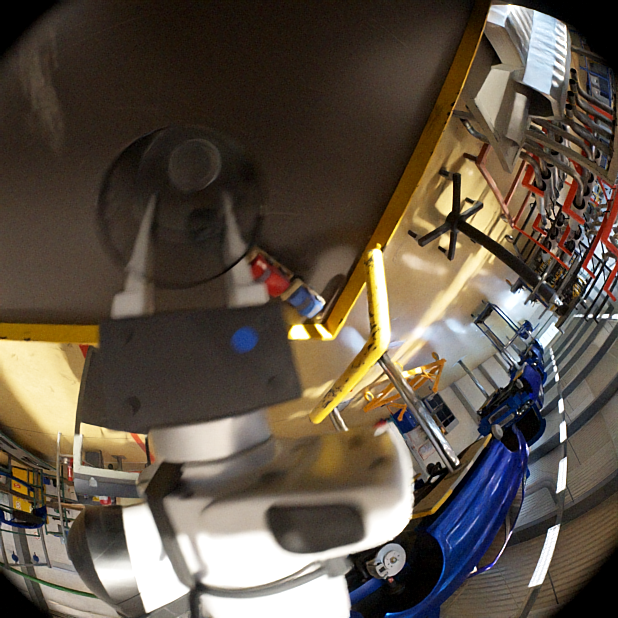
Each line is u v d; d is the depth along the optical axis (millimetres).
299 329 376
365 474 53
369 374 2911
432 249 1618
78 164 108
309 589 50
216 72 111
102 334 67
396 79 152
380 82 154
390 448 67
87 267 175
